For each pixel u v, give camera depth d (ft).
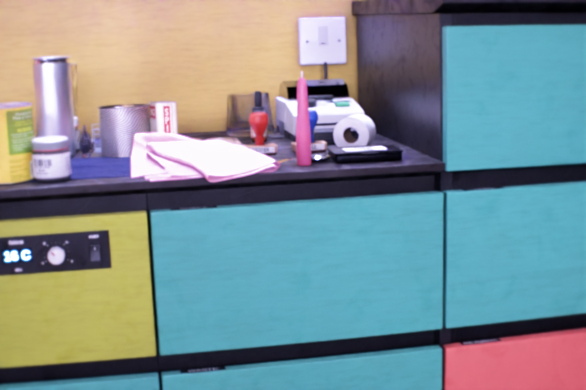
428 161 4.246
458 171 4.381
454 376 4.420
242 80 5.567
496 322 4.411
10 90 5.308
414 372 4.373
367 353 4.351
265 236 4.105
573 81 4.258
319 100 5.179
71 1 5.283
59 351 4.018
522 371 4.490
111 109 4.575
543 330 4.633
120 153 4.610
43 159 3.936
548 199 4.344
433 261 4.285
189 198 4.153
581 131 4.313
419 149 4.558
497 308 4.397
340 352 4.435
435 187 4.363
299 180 4.107
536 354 4.488
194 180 3.986
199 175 4.016
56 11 5.277
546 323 4.629
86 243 3.948
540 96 4.239
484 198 4.277
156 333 4.300
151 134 4.556
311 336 4.236
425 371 4.384
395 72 4.858
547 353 4.499
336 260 4.191
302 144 4.189
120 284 4.017
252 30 5.522
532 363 4.493
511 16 4.291
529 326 4.613
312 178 4.089
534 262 4.390
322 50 5.588
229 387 4.204
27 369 4.151
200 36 5.469
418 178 4.348
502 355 4.450
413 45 4.534
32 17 5.256
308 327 4.224
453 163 4.215
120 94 5.440
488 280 4.359
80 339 4.027
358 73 5.594
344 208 4.152
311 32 5.554
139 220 3.981
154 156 4.376
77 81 5.376
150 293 4.051
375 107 5.280
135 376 4.134
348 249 4.192
